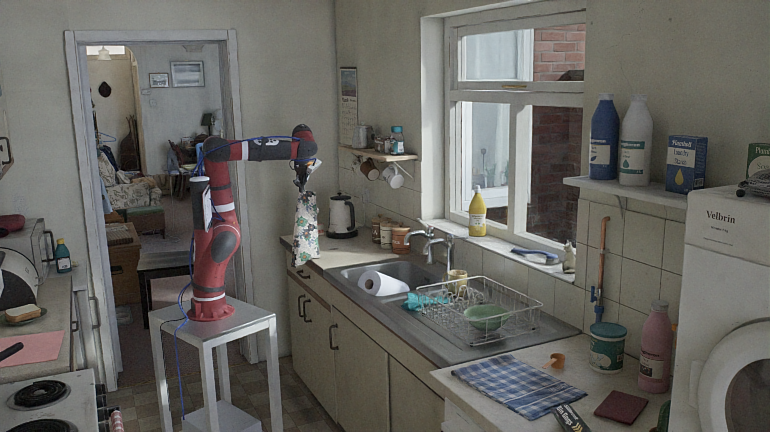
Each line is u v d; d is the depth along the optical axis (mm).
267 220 4008
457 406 1812
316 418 3445
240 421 2948
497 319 2267
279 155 2800
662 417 1409
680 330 1186
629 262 1978
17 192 3386
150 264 4778
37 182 3419
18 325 2384
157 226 7358
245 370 4033
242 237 3946
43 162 3414
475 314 2289
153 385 3851
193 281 2798
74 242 3555
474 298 2540
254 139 2730
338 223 3556
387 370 2568
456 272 2652
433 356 2101
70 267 3304
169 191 10278
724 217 1068
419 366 2272
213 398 2652
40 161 3407
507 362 1983
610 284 2063
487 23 2796
